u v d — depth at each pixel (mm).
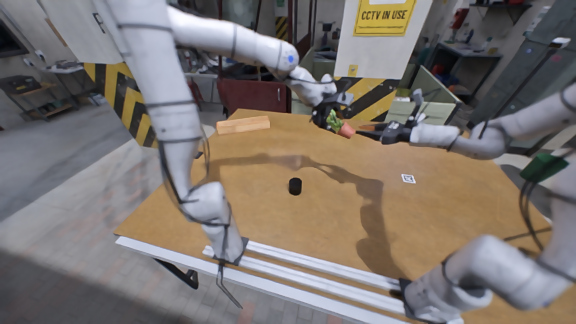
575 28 1790
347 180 953
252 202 864
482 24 3592
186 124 376
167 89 346
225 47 412
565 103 342
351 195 879
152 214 830
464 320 534
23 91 3193
